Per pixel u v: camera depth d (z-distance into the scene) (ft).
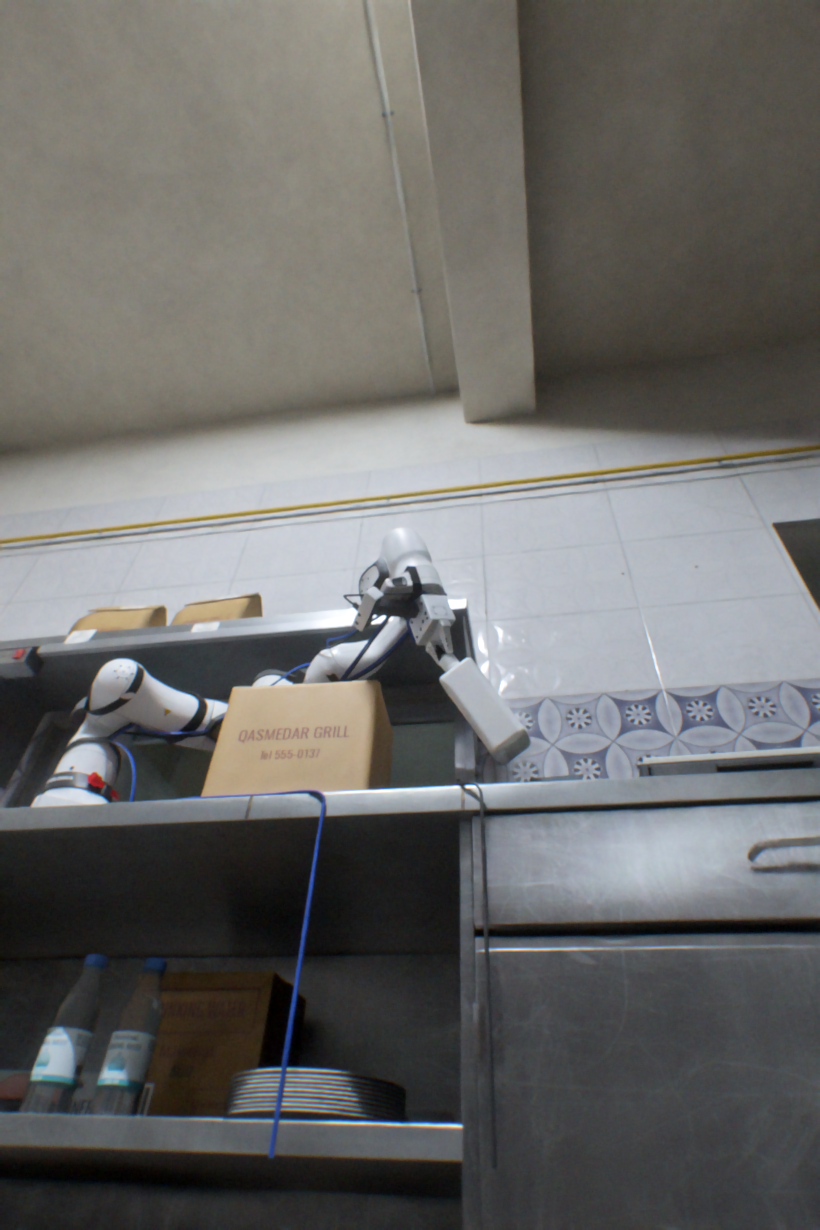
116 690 4.346
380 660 4.415
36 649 6.010
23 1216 3.832
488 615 6.668
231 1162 2.640
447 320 9.432
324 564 7.684
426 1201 3.584
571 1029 2.380
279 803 3.209
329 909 3.978
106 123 7.936
